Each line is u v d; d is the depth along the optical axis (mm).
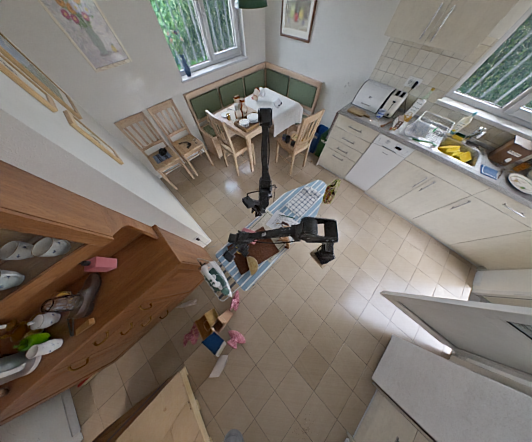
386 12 1202
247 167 2443
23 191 399
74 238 473
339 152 1972
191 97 1888
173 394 1054
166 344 1391
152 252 921
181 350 1370
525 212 1088
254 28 1889
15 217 341
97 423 1145
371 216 1991
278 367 1306
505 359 919
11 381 640
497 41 981
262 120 658
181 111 1956
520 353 803
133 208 825
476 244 1486
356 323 1446
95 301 797
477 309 805
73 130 699
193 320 1480
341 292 1576
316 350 1358
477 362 1142
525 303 1253
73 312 729
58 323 750
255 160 2516
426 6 923
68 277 794
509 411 613
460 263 1686
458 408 742
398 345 1249
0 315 451
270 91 2095
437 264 1687
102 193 664
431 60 1205
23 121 402
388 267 1687
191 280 1282
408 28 1037
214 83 1968
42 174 489
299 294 1575
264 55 2233
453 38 932
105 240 559
